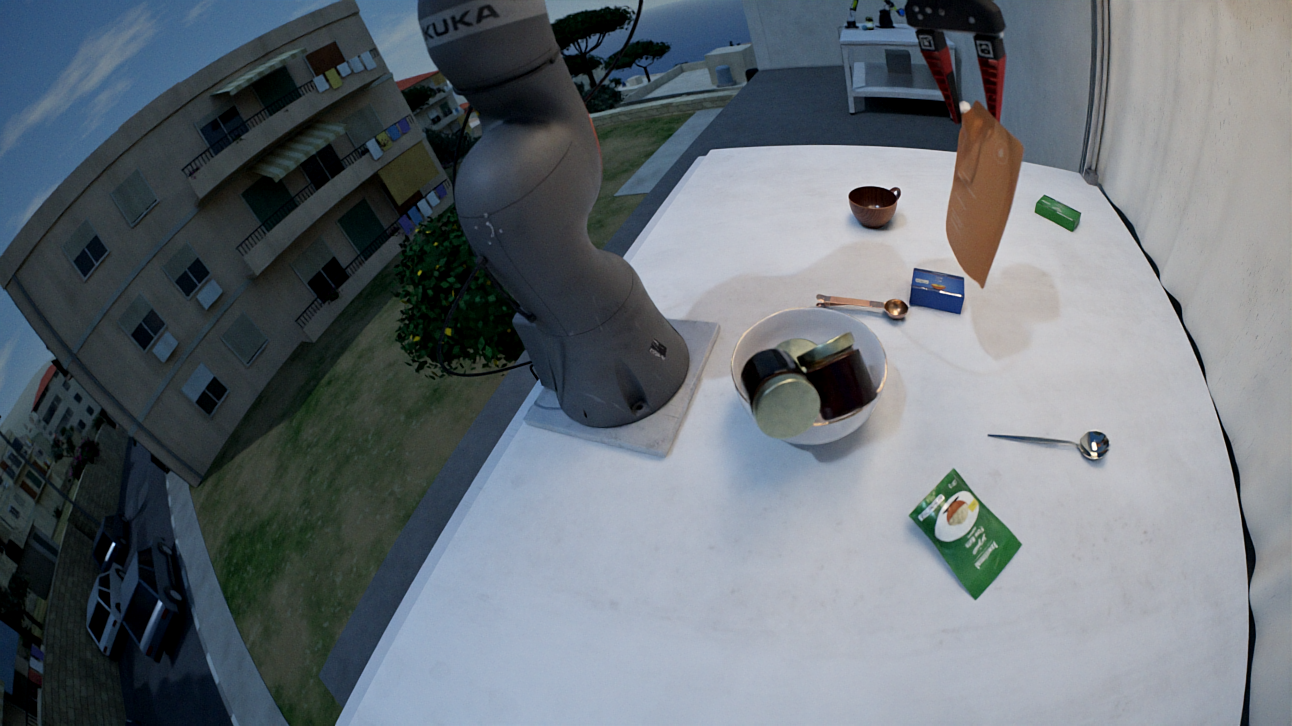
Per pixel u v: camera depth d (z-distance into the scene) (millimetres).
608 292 564
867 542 465
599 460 679
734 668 424
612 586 538
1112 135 559
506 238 452
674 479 615
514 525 646
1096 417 411
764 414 452
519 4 311
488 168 421
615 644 484
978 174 334
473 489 723
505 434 785
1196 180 265
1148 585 243
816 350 463
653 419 676
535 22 337
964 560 390
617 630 496
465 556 633
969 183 356
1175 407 333
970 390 533
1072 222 619
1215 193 223
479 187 427
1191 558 213
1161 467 309
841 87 3752
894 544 450
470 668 507
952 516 409
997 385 518
